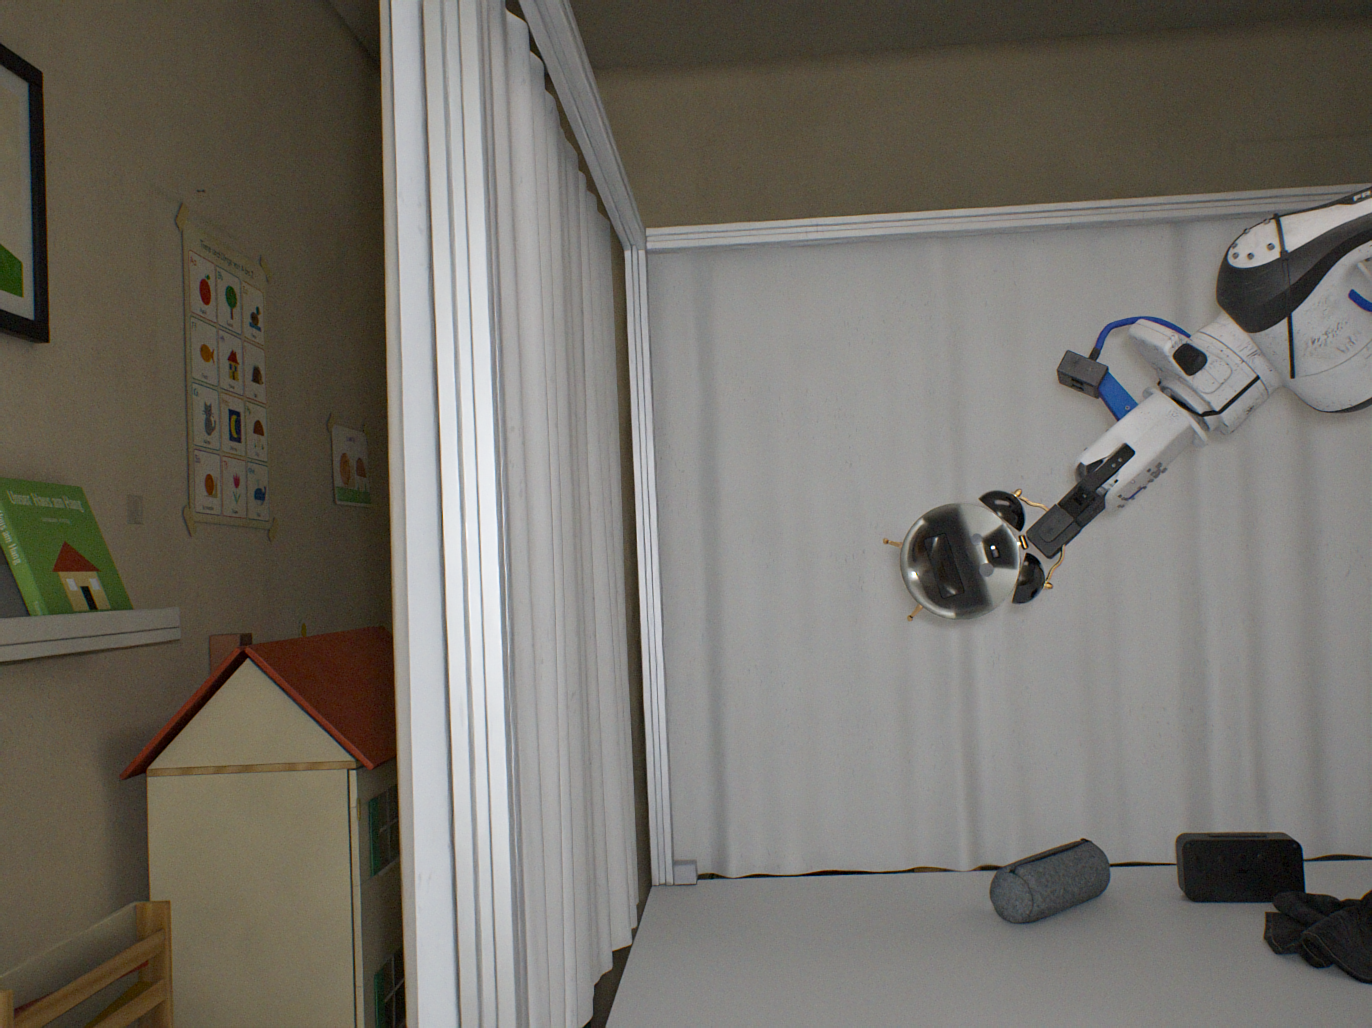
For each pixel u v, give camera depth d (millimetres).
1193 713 1690
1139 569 1706
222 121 1936
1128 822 1698
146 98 1693
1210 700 1709
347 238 2512
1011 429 1723
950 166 2815
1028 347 1731
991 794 1714
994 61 2818
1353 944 1253
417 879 677
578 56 1071
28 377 1385
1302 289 1016
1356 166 2763
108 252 1571
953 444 1718
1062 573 1702
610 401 1621
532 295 1044
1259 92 2782
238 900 1499
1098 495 1174
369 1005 1506
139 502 1618
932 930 1421
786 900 1576
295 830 1498
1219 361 1134
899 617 1721
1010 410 1724
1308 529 1700
